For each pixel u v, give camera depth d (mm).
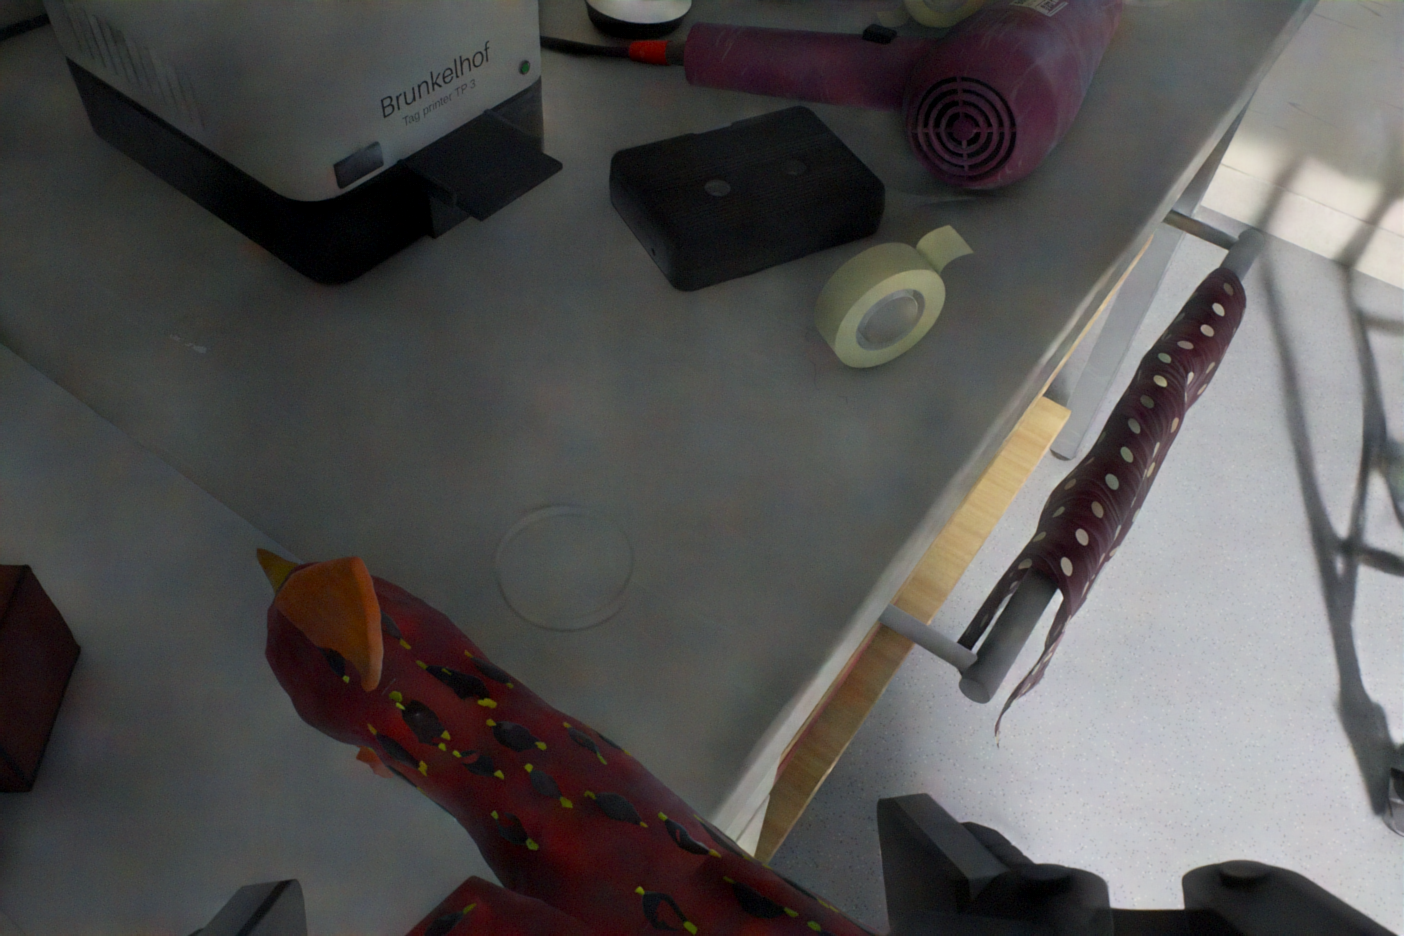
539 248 556
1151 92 682
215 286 525
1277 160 1998
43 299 512
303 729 371
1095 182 619
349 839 349
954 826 144
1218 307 672
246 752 364
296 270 517
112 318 507
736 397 500
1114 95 677
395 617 164
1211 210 2113
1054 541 550
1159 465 641
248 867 341
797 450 482
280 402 482
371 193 499
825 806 1322
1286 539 1620
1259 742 1410
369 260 520
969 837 139
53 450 438
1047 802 1342
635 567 439
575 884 144
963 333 535
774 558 445
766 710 403
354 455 466
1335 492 1683
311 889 338
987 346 530
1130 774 1372
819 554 448
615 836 145
